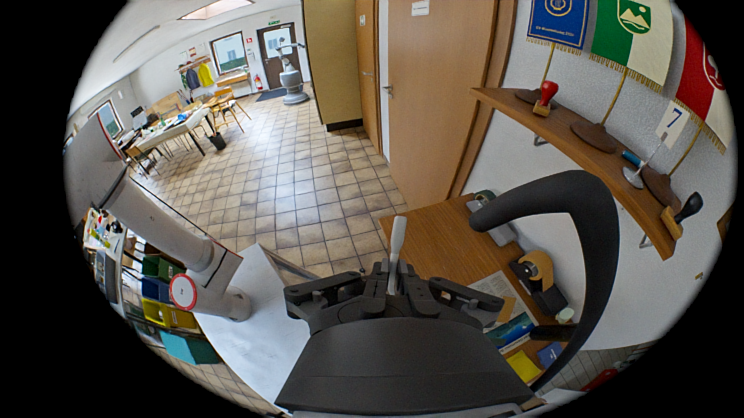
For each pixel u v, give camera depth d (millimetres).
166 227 184
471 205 686
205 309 190
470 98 599
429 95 836
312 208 1644
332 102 2364
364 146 2399
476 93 354
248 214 1520
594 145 206
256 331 270
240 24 2789
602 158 188
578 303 308
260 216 1520
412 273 132
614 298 196
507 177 592
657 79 87
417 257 559
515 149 531
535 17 234
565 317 261
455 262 542
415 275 131
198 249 249
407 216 687
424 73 807
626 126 215
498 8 343
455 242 601
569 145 210
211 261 265
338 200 1731
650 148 173
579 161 200
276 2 2285
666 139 93
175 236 199
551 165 424
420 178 1242
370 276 122
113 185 76
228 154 2254
